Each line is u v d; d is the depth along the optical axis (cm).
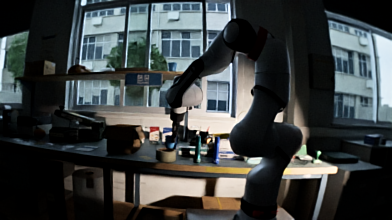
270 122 46.7
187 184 161.6
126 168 94.6
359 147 107.3
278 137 47.4
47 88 184.6
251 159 87.2
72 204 150.0
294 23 128.3
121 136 99.9
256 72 51.4
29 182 106.3
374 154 103.8
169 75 133.7
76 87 189.3
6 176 110.2
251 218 48.8
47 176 113.3
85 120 136.0
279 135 47.6
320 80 129.1
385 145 91.8
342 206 84.5
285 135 47.8
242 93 150.9
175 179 163.3
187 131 149.1
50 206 114.2
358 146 108.7
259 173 51.2
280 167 48.1
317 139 138.5
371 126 122.3
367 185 79.9
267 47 47.4
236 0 147.9
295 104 131.6
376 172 78.2
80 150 101.0
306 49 127.5
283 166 47.9
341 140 132.9
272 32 143.4
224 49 64.5
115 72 134.4
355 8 119.5
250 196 51.2
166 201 165.4
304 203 126.0
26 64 155.7
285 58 45.5
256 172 52.2
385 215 86.4
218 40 65.0
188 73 75.1
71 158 100.4
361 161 99.6
